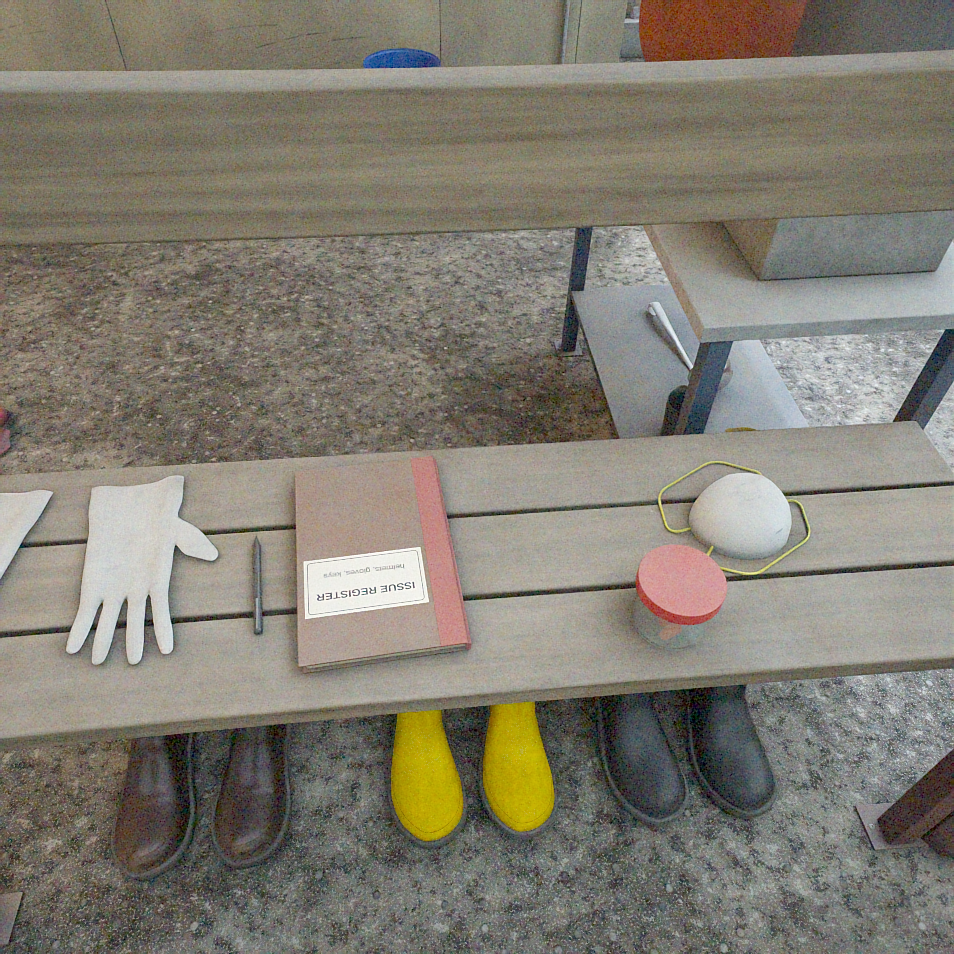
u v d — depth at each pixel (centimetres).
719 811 114.0
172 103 32.4
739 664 79.9
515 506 94.1
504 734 113.2
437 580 84.4
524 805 108.6
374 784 115.7
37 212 35.2
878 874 108.7
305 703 76.2
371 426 168.7
